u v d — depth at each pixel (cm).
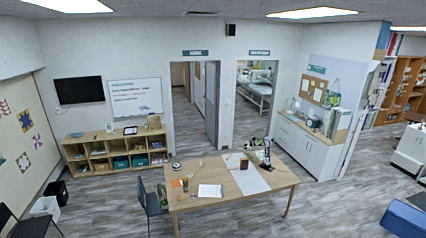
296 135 400.1
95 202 304.7
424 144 340.6
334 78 333.0
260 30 370.5
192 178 256.0
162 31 326.7
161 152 422.1
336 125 311.4
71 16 260.3
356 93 294.8
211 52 364.2
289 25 381.3
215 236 256.8
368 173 372.8
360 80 285.5
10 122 235.5
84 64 313.7
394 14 191.4
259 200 316.8
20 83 260.8
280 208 300.1
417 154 353.2
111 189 333.9
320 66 361.0
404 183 342.0
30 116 277.7
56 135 347.3
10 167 227.3
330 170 346.6
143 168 381.6
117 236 251.7
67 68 308.6
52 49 291.1
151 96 366.9
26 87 273.7
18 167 241.4
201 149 461.9
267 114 665.8
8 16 216.4
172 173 264.7
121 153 361.5
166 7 218.6
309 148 365.0
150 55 337.8
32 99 286.3
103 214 283.9
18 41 233.2
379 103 517.3
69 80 309.6
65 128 347.0
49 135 325.9
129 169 375.3
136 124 382.6
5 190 214.6
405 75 571.8
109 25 300.8
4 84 230.0
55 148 341.3
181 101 784.4
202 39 350.1
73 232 252.7
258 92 631.9
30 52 257.5
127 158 399.4
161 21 319.7
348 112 298.4
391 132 544.0
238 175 261.9
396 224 244.3
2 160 215.6
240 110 697.6
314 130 354.4
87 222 269.1
